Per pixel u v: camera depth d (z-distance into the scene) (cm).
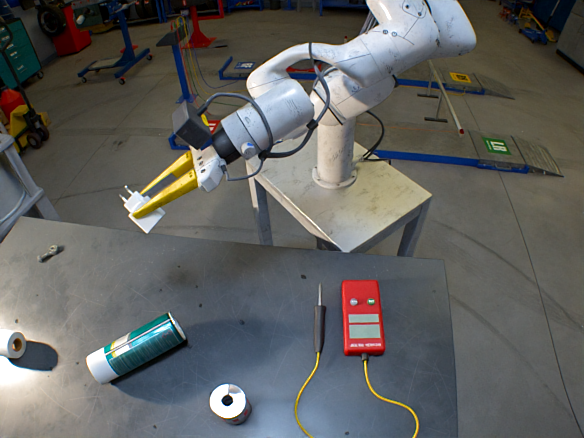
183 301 68.1
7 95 266.4
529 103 297.3
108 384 55.3
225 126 50.4
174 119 48.5
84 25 336.1
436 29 48.2
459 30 52.4
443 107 287.5
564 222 186.8
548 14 511.4
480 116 276.8
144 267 74.5
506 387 124.4
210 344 61.4
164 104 316.8
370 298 63.1
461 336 144.9
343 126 81.5
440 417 49.0
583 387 118.2
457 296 159.9
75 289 70.5
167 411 52.3
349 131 82.9
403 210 86.8
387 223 84.0
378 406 51.7
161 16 556.2
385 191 92.0
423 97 300.7
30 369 56.1
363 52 50.7
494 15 563.5
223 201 216.4
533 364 129.3
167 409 52.5
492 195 207.6
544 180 215.7
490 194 208.4
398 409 51.0
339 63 51.9
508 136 242.7
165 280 71.9
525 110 286.7
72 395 53.1
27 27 439.5
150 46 462.3
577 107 295.7
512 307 151.6
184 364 58.6
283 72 56.5
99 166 253.5
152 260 75.8
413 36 48.1
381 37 49.6
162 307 67.2
